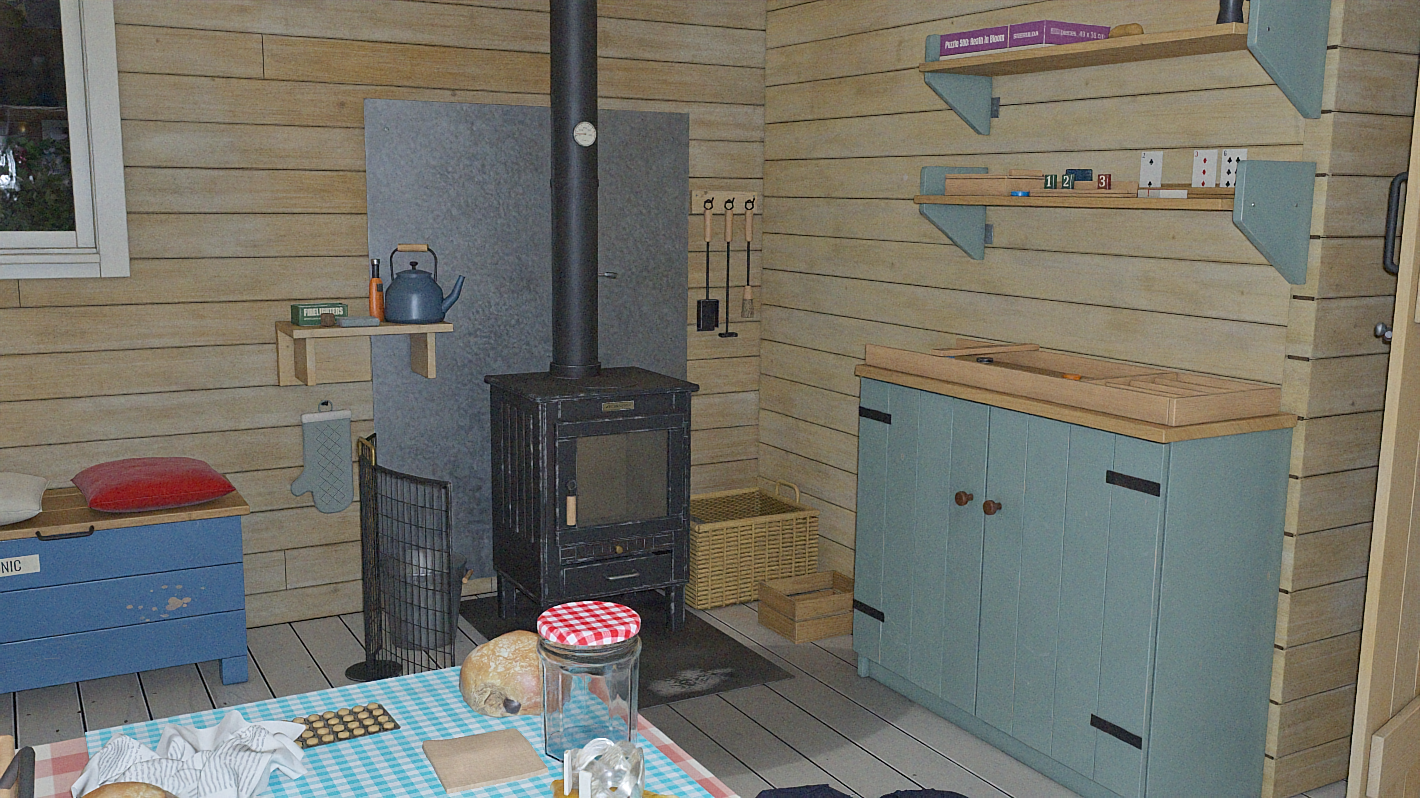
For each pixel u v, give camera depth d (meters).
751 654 3.346
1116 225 2.815
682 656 3.326
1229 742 2.506
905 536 2.974
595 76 3.392
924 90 3.359
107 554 2.927
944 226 3.120
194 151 3.258
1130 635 2.389
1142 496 2.340
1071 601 2.517
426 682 1.194
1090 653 2.482
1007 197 2.776
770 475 4.178
